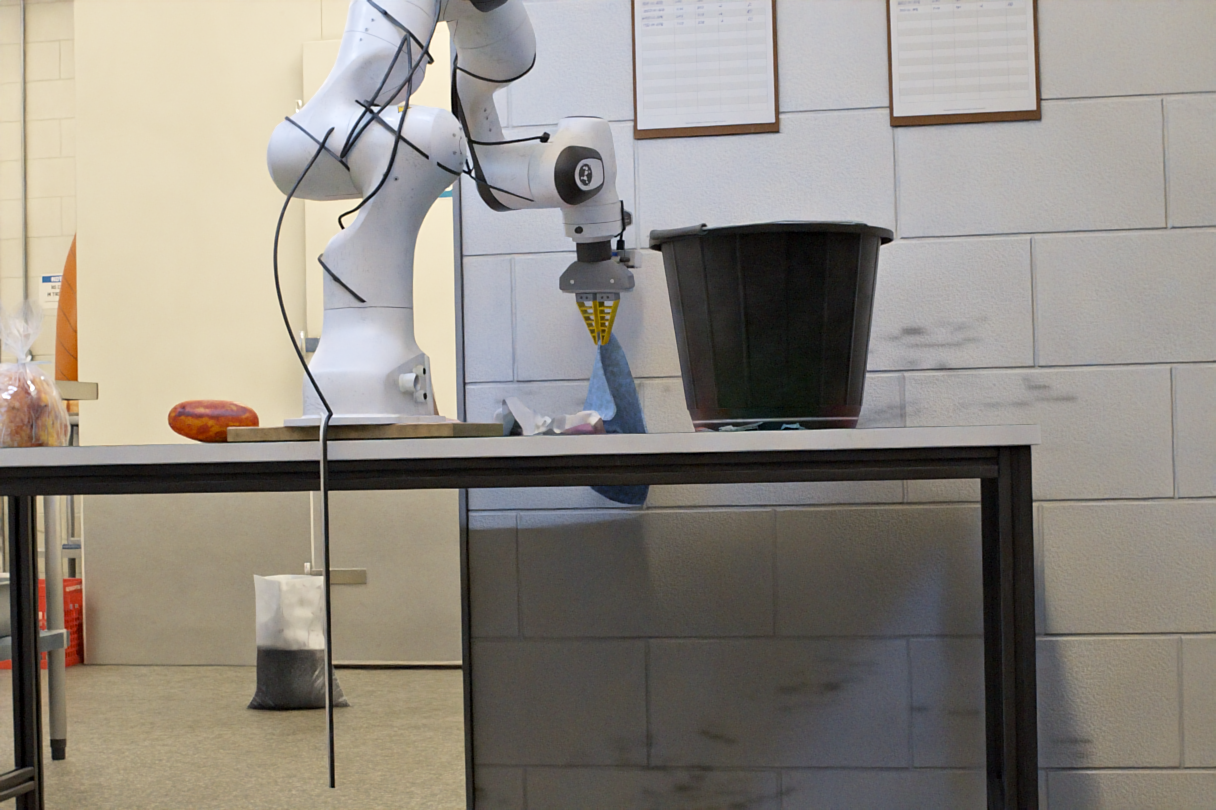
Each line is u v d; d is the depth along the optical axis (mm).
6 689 6027
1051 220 3023
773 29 3104
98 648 6686
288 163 2425
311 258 6473
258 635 5473
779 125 3105
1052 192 3023
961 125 3051
